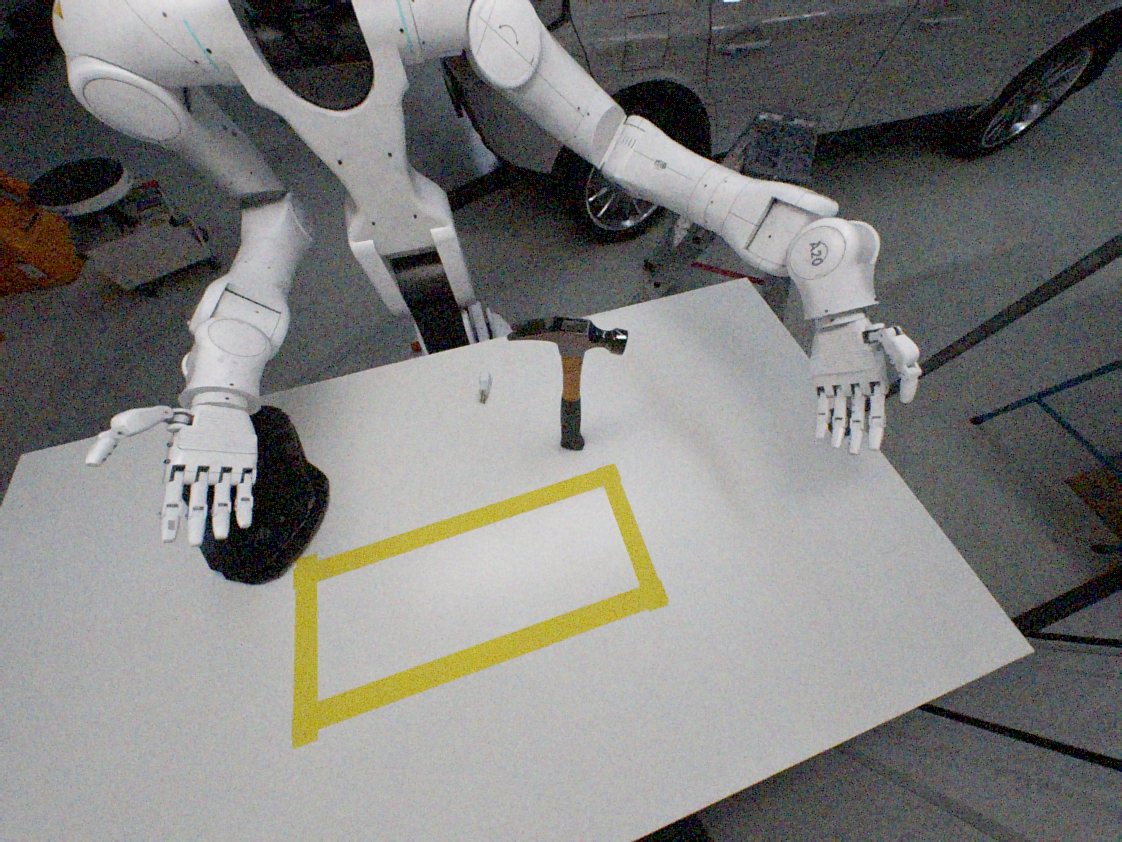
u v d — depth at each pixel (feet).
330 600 1.839
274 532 1.907
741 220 1.638
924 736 2.818
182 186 7.571
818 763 2.962
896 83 5.879
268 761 1.556
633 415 2.331
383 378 2.455
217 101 9.235
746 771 1.545
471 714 1.631
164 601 1.835
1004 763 2.333
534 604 1.833
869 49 5.240
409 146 8.298
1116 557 4.273
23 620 1.795
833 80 5.488
